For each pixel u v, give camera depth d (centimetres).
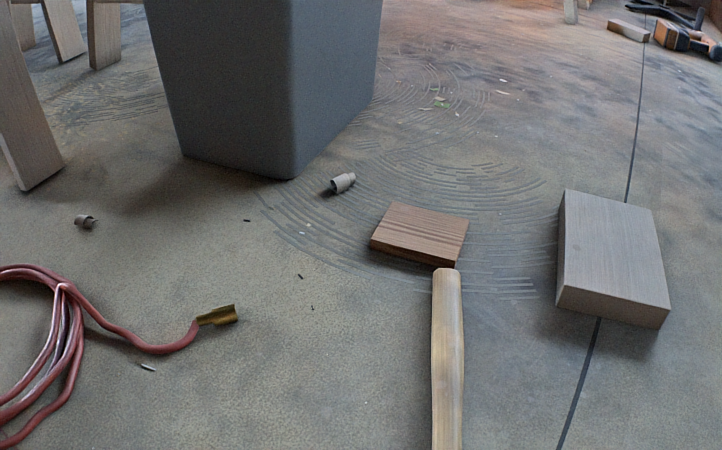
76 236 64.6
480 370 48.9
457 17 155.1
